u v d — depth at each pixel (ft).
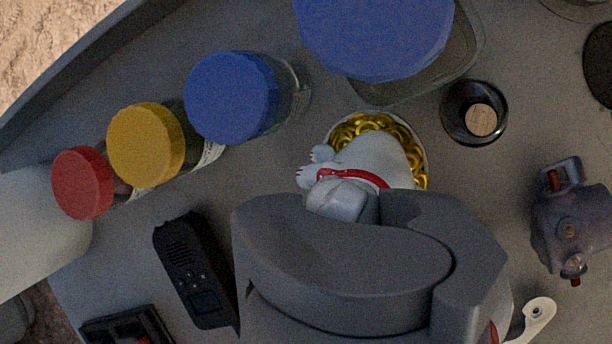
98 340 1.403
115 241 1.342
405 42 0.436
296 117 0.987
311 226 0.432
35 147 1.366
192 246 1.119
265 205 0.516
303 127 1.077
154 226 1.278
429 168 1.013
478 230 0.400
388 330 0.304
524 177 0.951
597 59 0.824
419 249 0.367
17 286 1.053
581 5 0.792
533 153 0.932
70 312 1.515
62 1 4.182
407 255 0.357
